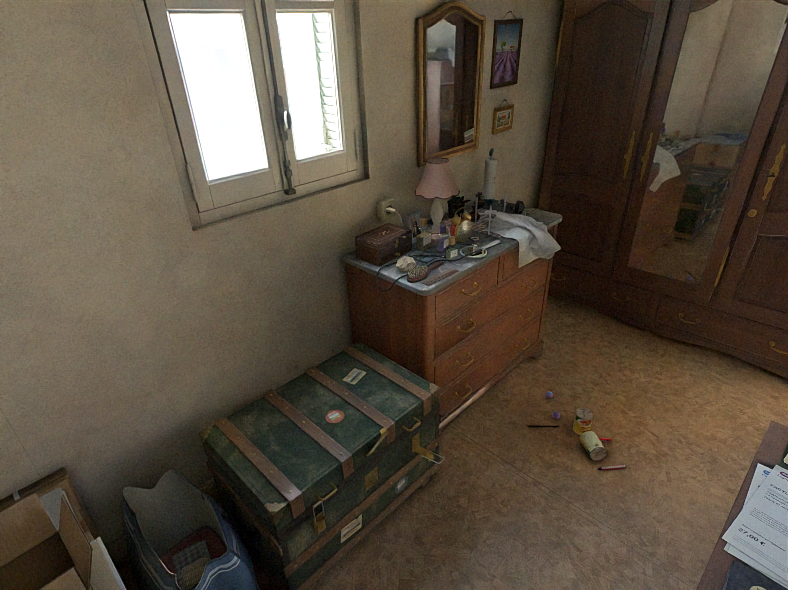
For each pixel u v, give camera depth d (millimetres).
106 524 1715
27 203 1251
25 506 921
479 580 1693
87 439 1564
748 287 2425
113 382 1562
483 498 1978
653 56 2345
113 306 1483
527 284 2391
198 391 1801
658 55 2334
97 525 1692
